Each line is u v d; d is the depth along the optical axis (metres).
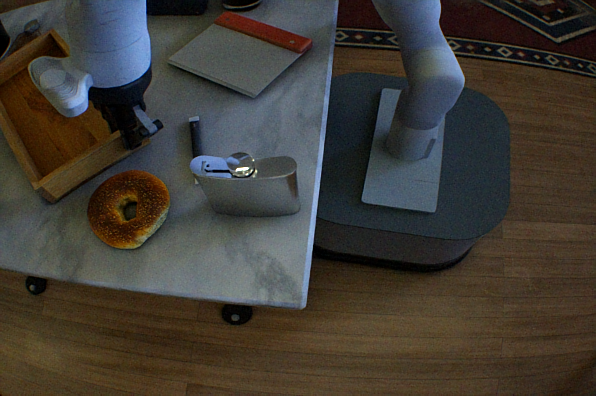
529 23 1.670
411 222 0.973
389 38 1.614
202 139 0.588
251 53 0.641
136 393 1.080
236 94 0.620
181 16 0.703
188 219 0.537
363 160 1.044
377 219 0.978
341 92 1.135
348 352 1.129
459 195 0.998
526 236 1.257
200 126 0.597
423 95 0.787
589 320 1.125
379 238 1.031
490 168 1.027
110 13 0.322
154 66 0.651
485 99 1.120
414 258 1.134
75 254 0.519
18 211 0.548
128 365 1.117
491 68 1.550
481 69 1.547
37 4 0.768
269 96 0.617
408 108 0.840
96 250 0.521
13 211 0.548
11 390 1.047
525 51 1.589
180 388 1.090
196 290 0.498
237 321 1.164
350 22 1.658
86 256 0.518
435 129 0.916
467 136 1.068
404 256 1.132
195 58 0.640
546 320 1.138
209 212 0.541
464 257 1.215
